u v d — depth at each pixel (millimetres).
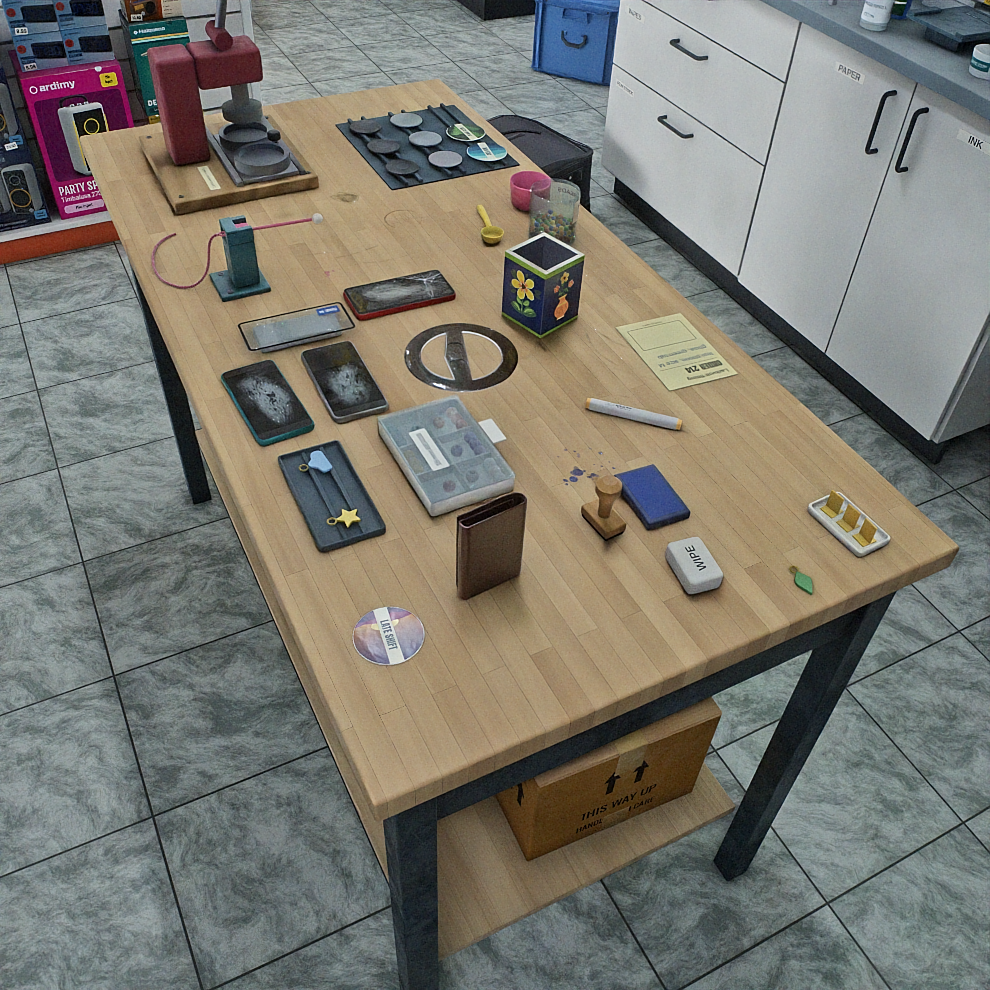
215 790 1747
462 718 872
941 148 2088
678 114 2874
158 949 1544
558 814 1380
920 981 1561
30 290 2850
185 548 2157
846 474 1129
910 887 1675
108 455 2360
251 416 1140
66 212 2945
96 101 2778
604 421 1177
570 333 1305
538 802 1321
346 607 955
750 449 1153
